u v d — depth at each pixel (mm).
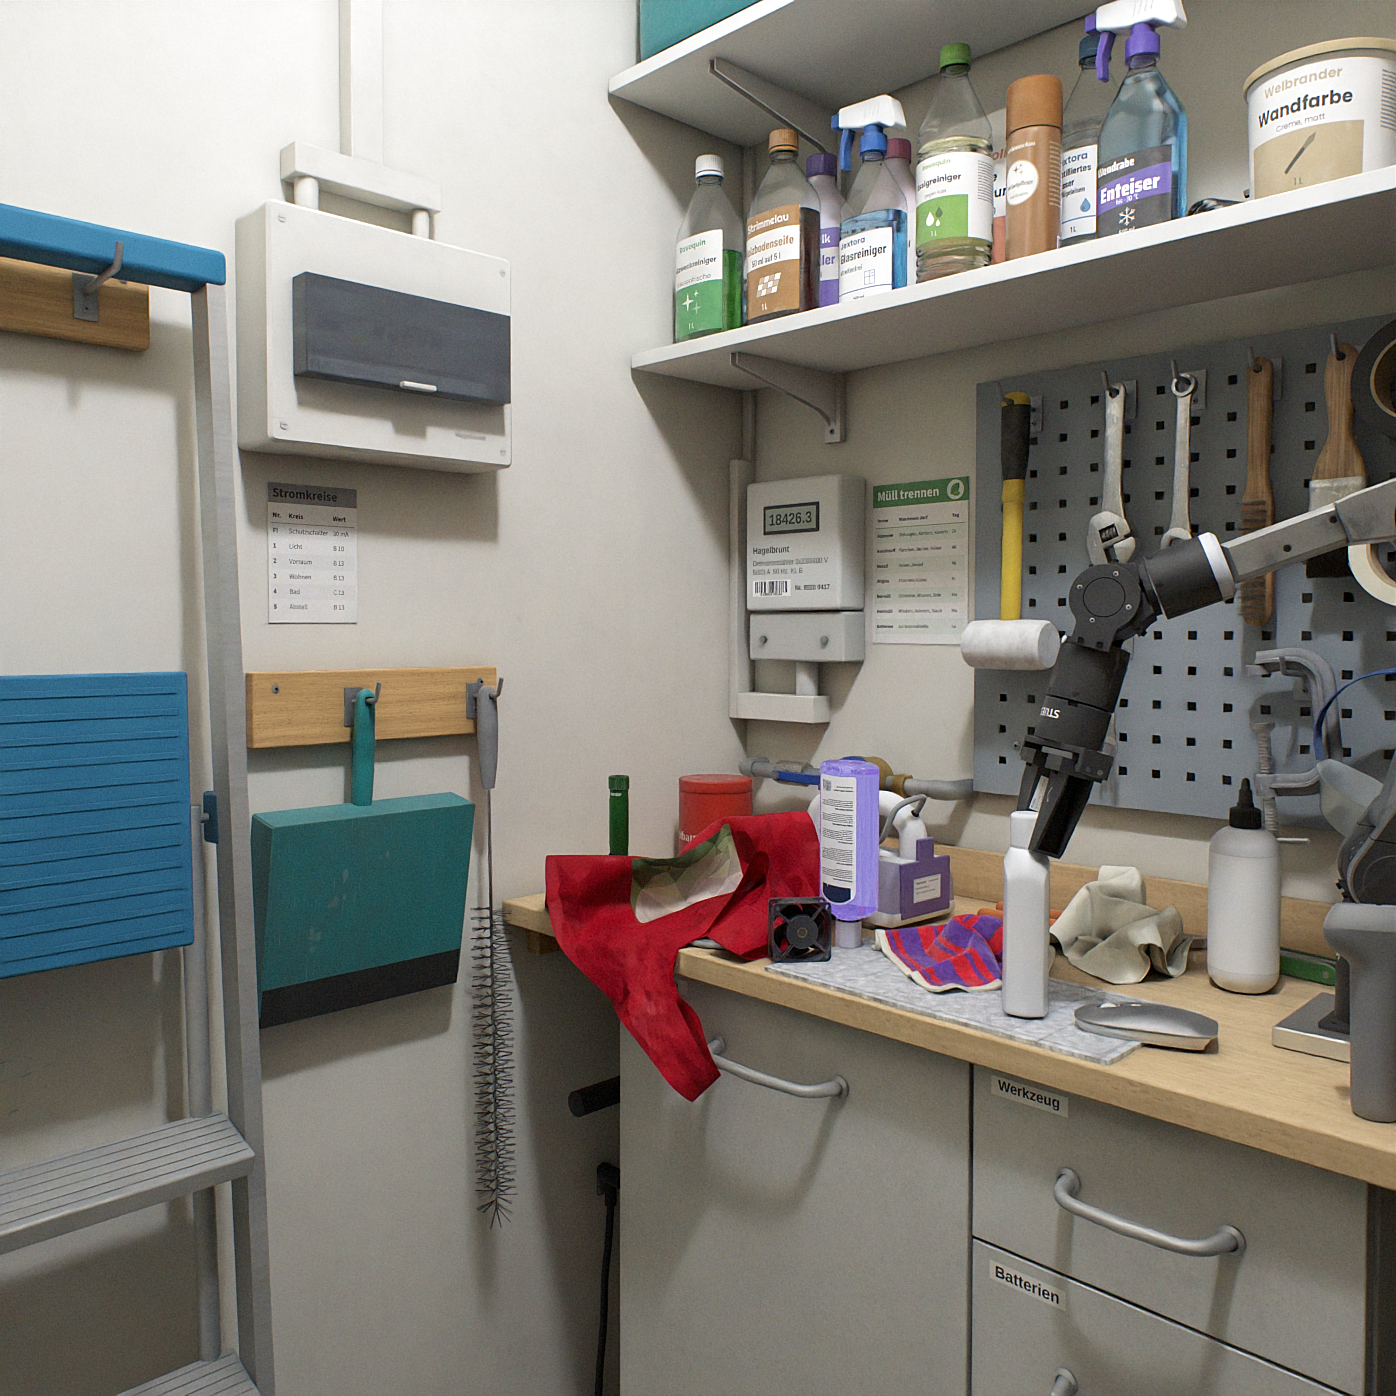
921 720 1570
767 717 1713
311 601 1310
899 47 1449
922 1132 1074
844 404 1649
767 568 1683
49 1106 1139
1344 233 1059
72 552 1143
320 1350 1338
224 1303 1261
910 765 1584
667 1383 1327
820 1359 1166
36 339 1117
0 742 1014
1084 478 1379
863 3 1348
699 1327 1288
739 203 1763
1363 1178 789
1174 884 1313
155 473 1194
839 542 1592
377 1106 1381
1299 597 1214
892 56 1472
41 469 1123
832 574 1599
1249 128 1073
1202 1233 894
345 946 1289
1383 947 812
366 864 1286
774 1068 1202
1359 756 1176
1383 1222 830
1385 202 982
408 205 1353
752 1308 1231
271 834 1204
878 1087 1109
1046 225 1234
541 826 1535
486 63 1454
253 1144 1150
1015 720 1449
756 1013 1219
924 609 1562
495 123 1464
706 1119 1274
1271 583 1204
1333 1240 828
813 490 1620
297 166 1252
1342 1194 824
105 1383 1180
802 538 1636
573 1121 1582
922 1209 1076
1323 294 1209
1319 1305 836
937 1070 1062
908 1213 1087
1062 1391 955
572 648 1564
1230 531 1262
